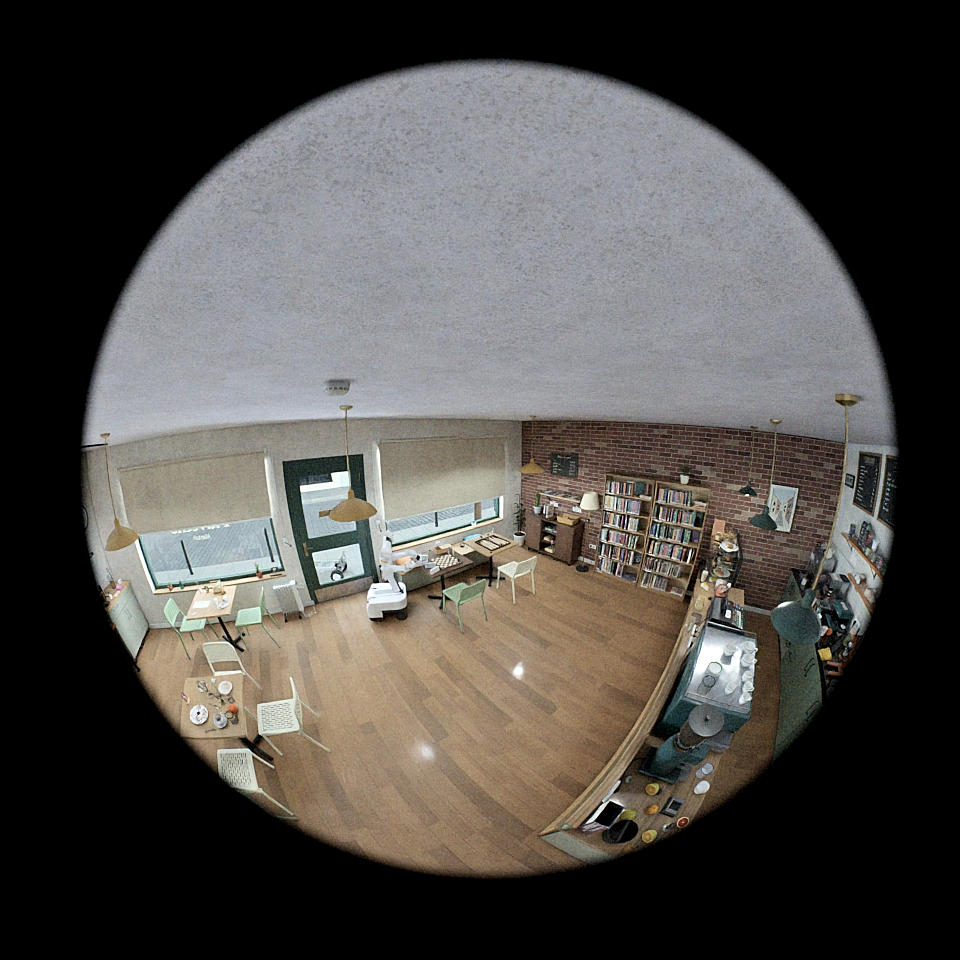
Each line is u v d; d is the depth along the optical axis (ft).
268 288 0.607
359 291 0.840
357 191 0.326
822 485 5.136
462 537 16.907
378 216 0.439
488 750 4.568
